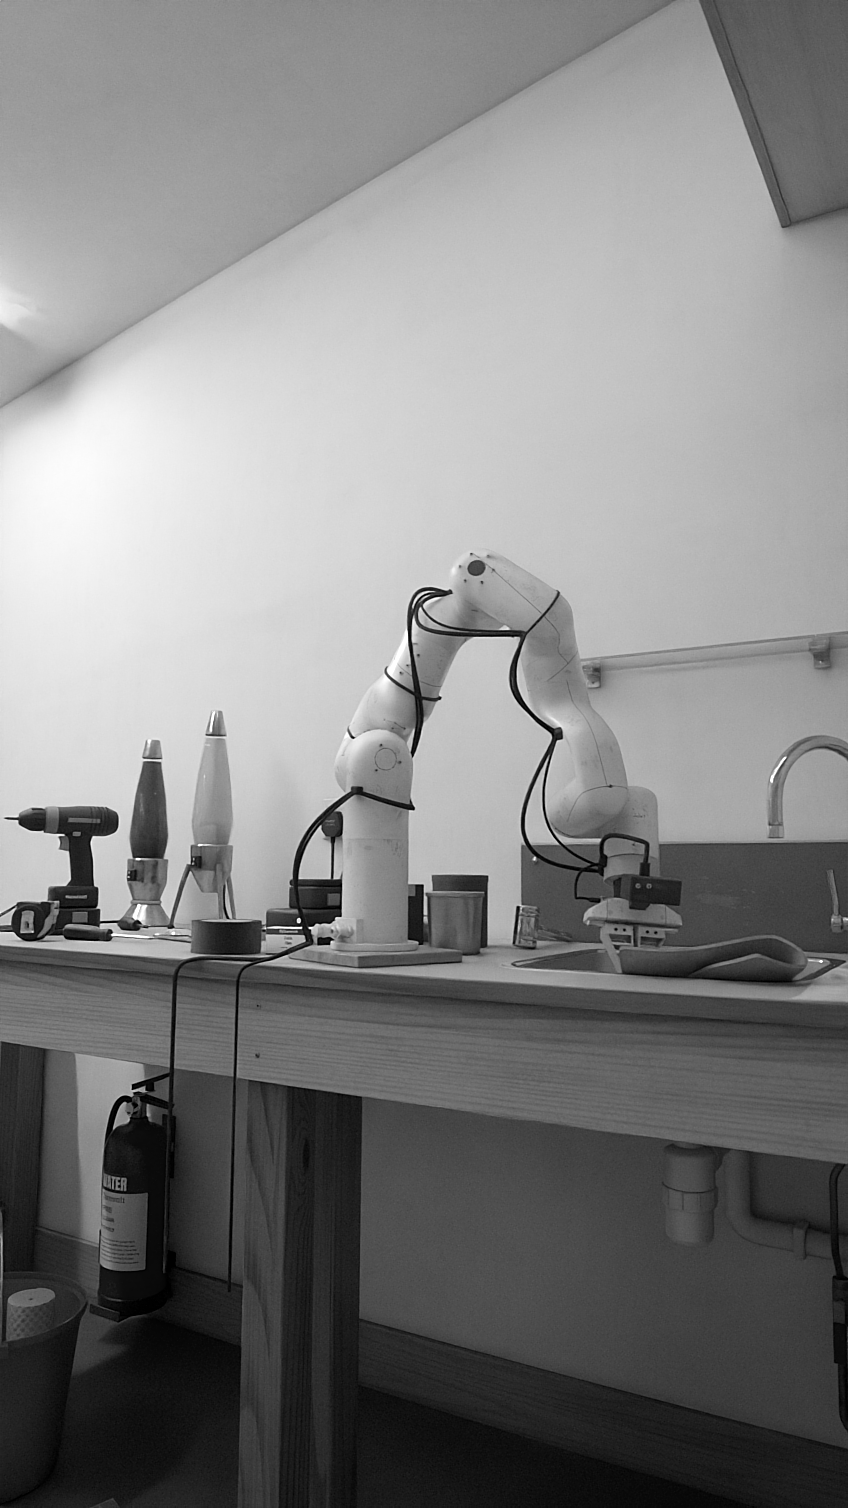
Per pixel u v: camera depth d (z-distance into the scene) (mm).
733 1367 1625
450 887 1679
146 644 2526
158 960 1437
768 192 1835
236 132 2139
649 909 1332
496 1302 1848
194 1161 2251
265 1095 1358
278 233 2453
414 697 1447
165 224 2366
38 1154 2485
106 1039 1492
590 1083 1108
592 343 1985
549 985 1134
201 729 2395
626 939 1342
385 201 2303
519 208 2112
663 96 1969
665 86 1969
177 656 2465
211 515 2464
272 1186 1335
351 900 1402
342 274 2342
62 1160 2464
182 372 2581
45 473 2819
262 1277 1325
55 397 2839
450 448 2128
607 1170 1773
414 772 2077
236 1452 1712
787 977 1162
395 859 1407
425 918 1813
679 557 1841
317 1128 1469
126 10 1829
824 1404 1550
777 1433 1569
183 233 2403
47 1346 1594
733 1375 1623
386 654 2148
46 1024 1562
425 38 1984
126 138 2109
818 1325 1569
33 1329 1649
